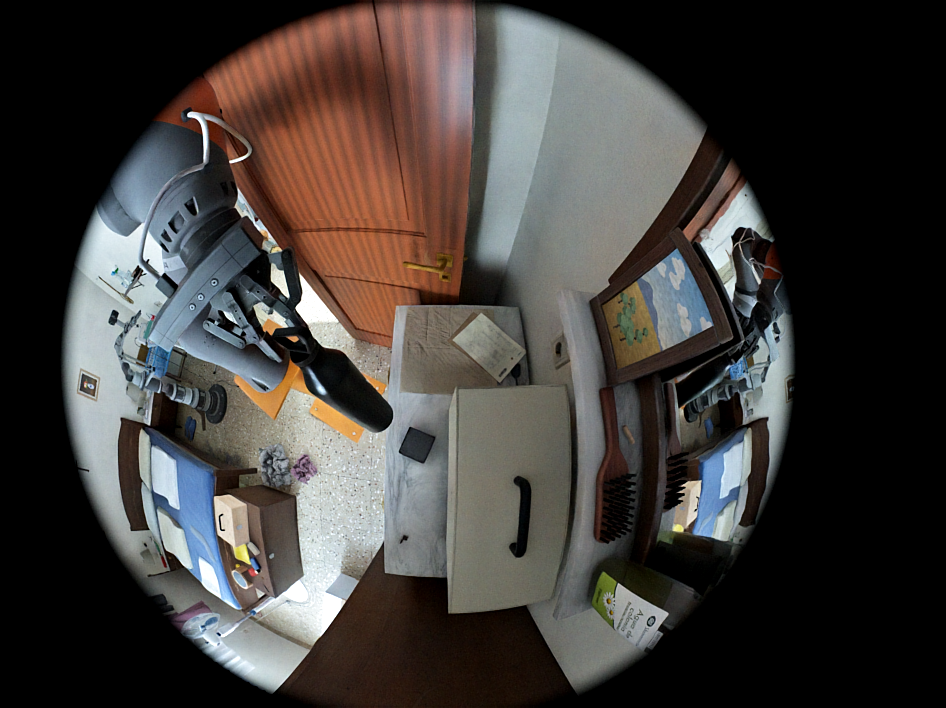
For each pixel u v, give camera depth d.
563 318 0.278
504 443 0.321
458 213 0.473
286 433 1.501
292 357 0.236
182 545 0.606
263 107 0.174
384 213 0.532
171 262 0.237
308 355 0.232
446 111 0.229
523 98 0.257
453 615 0.382
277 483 1.288
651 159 0.104
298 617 0.872
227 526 0.733
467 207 0.452
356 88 0.184
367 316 1.247
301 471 1.377
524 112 0.301
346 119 0.259
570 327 0.261
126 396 0.814
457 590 0.239
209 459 1.134
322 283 1.003
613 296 0.221
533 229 0.601
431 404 0.687
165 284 0.074
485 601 0.225
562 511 0.273
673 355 0.132
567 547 0.328
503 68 0.178
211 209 0.096
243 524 0.832
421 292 0.884
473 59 0.110
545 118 0.300
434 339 0.754
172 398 1.030
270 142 0.287
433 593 0.511
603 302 0.239
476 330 0.751
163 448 0.948
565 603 0.135
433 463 0.628
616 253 0.262
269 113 0.198
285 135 0.277
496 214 0.693
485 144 0.432
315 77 0.138
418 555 0.529
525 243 0.689
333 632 0.247
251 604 0.651
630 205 0.192
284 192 0.473
